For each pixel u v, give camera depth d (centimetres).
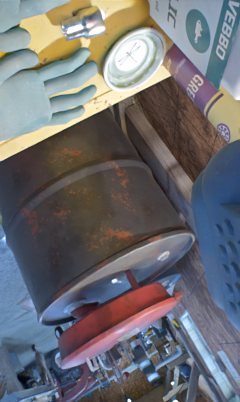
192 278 231.7
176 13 34.6
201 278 207.3
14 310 447.0
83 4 37.7
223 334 227.5
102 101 52.3
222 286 6.7
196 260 196.9
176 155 141.1
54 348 906.9
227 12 27.8
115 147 111.4
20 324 522.2
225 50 30.3
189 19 33.0
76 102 45.7
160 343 595.1
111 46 44.4
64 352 97.2
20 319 498.4
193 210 6.6
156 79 54.3
